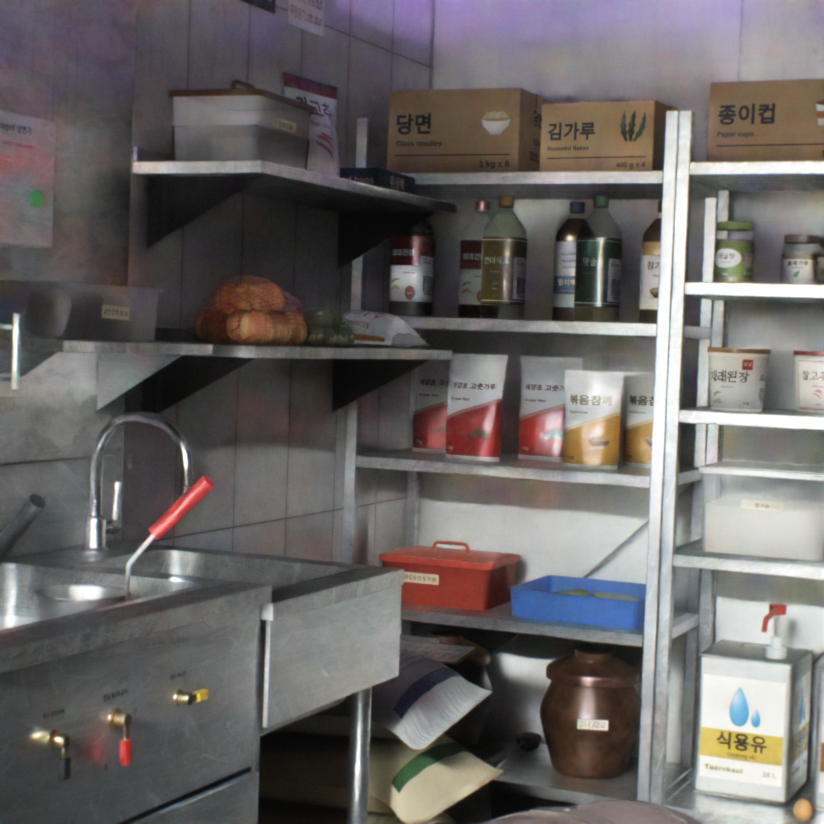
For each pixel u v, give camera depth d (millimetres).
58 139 3185
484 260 4250
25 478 3114
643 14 4456
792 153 3932
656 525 4005
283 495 4062
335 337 3760
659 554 4006
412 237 4335
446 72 4693
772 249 4330
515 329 4140
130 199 3413
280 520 4054
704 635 4359
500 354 4647
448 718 3431
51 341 2845
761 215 4340
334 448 4295
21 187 2456
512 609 4232
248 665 2649
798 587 4324
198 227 3651
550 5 4562
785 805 4050
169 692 2443
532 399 4421
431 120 4297
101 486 3195
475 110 4251
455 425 4322
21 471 3102
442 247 4711
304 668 2788
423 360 4159
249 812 2644
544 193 4359
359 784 3109
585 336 4544
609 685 4186
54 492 3197
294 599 2735
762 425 3894
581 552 4564
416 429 4548
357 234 4226
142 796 2392
